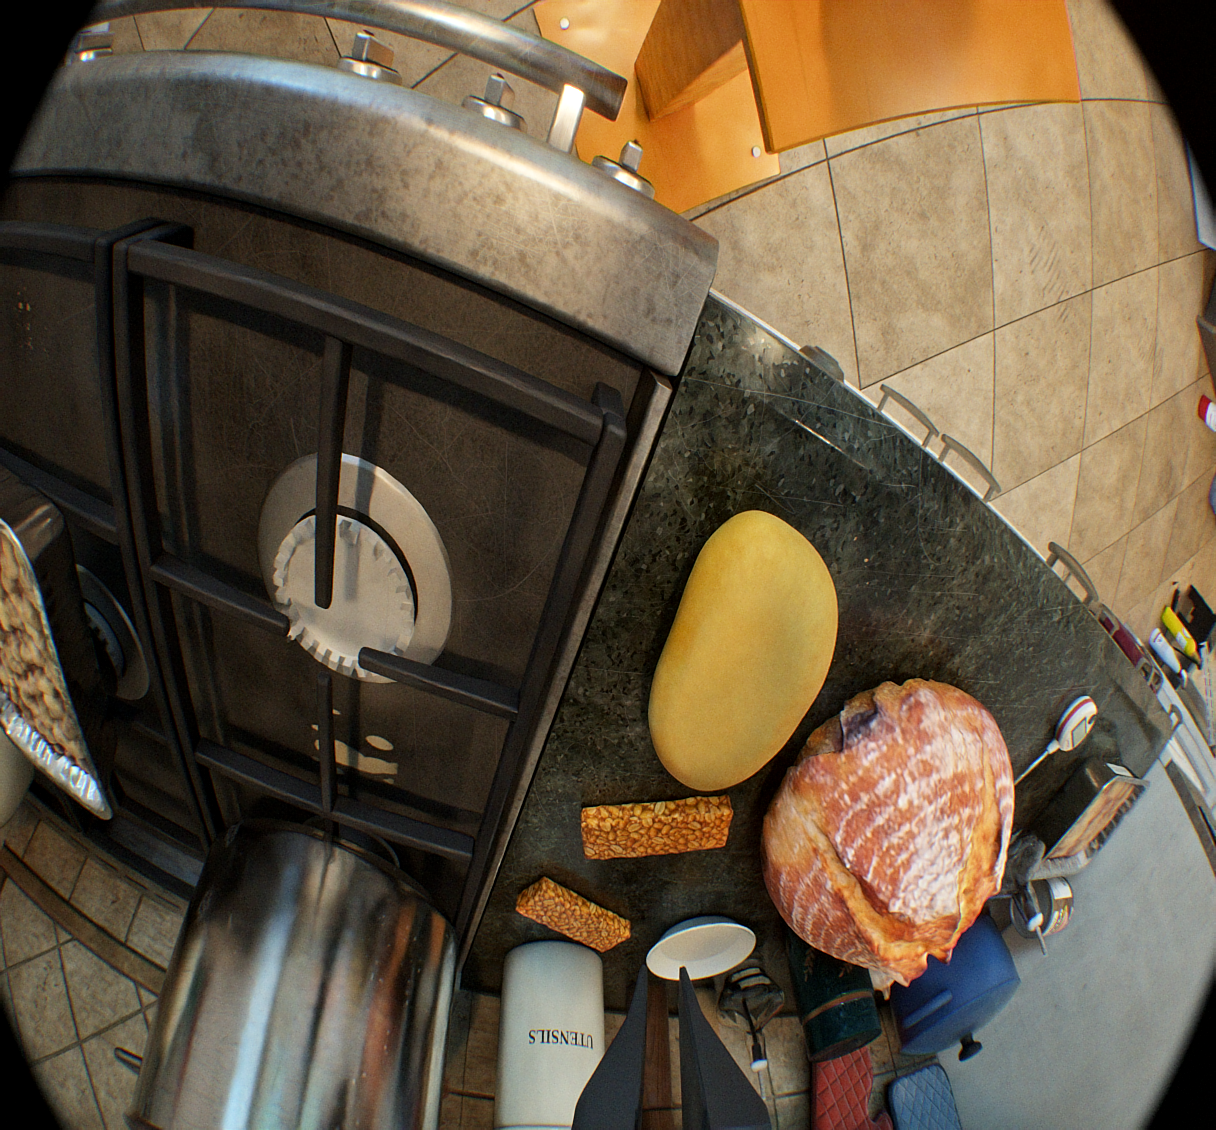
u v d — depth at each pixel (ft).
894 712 0.895
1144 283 2.877
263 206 0.531
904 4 0.504
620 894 1.388
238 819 1.242
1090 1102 1.206
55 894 1.061
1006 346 3.415
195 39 2.018
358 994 0.819
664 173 2.877
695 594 0.712
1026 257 3.013
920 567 0.847
